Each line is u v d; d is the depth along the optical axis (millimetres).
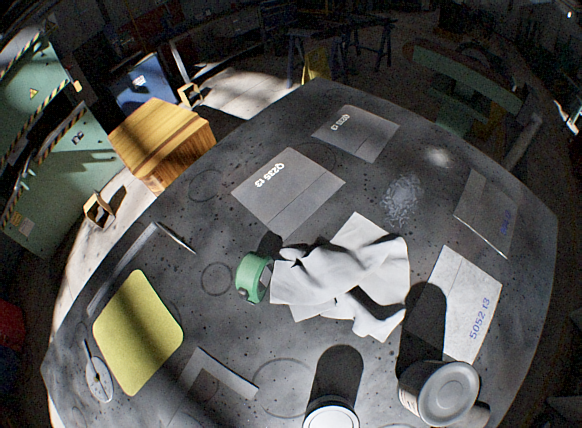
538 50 2328
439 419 157
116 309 382
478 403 196
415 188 456
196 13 2156
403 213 431
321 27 3056
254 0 2366
